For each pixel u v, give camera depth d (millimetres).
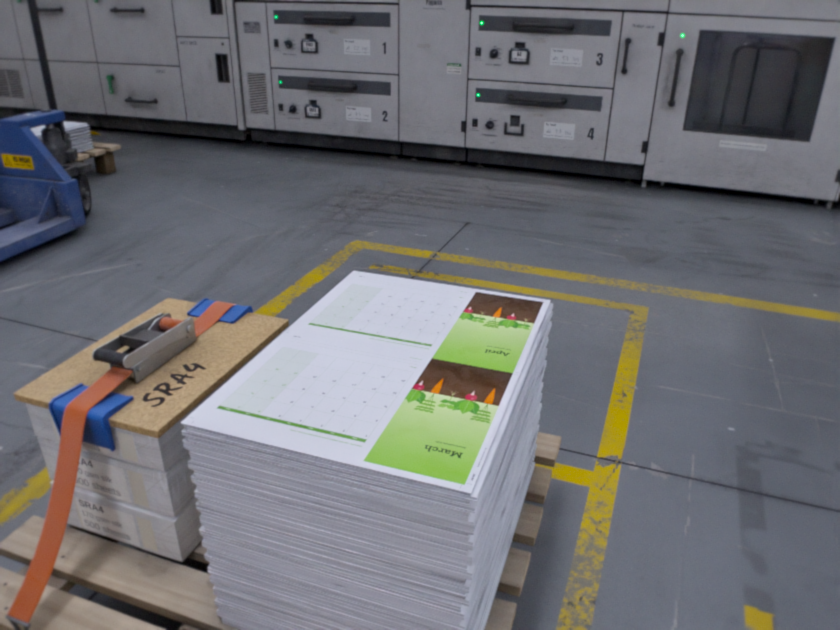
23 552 945
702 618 1028
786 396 1598
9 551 946
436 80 3372
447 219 2765
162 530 913
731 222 2794
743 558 1138
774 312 2017
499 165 3604
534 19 3086
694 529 1200
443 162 3645
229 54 3706
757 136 2958
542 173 3465
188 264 2295
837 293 2152
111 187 3144
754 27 2787
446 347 864
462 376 801
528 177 3388
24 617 802
